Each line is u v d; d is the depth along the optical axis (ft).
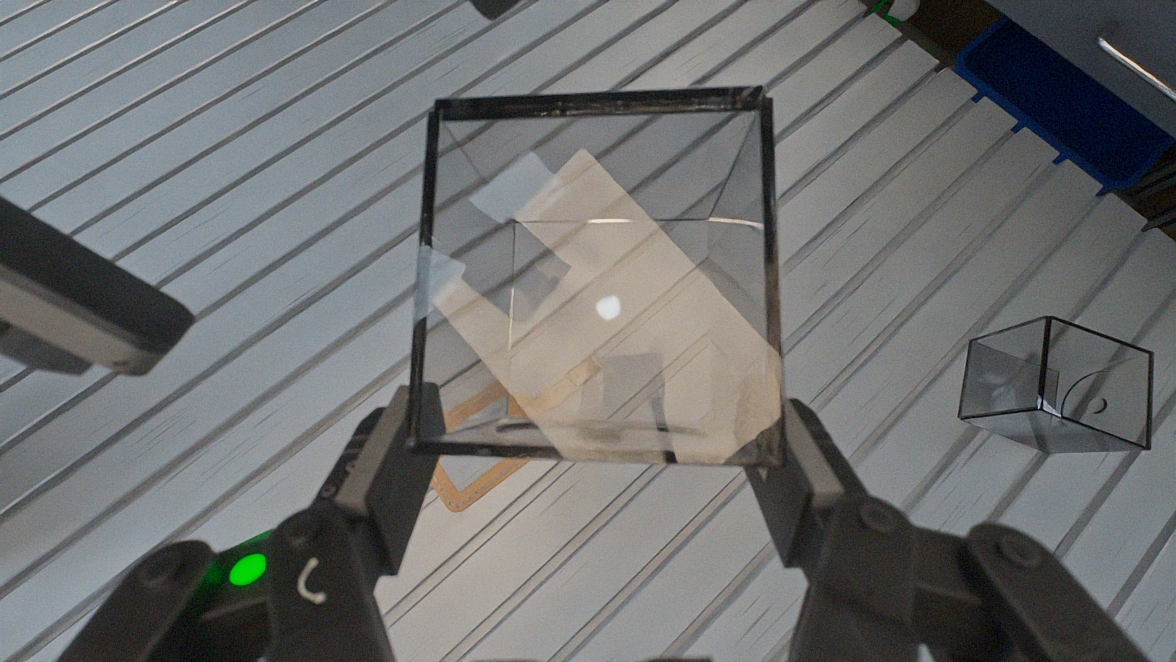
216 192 1.516
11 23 1.711
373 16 1.739
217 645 0.237
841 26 1.758
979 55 2.955
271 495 1.238
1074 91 2.939
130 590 0.222
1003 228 1.509
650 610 1.171
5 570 1.174
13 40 1.687
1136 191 3.436
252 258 1.440
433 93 1.637
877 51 1.723
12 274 0.210
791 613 1.172
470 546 1.244
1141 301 1.440
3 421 1.284
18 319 0.216
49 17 1.721
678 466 1.275
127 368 0.242
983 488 1.268
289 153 1.588
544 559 1.202
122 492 1.234
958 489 1.266
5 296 0.212
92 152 1.547
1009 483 1.273
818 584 0.219
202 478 1.248
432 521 1.225
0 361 1.334
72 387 1.315
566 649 1.176
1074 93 2.944
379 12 1.745
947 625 0.240
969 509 1.251
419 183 1.528
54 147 1.557
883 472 1.277
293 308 1.400
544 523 1.227
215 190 1.512
